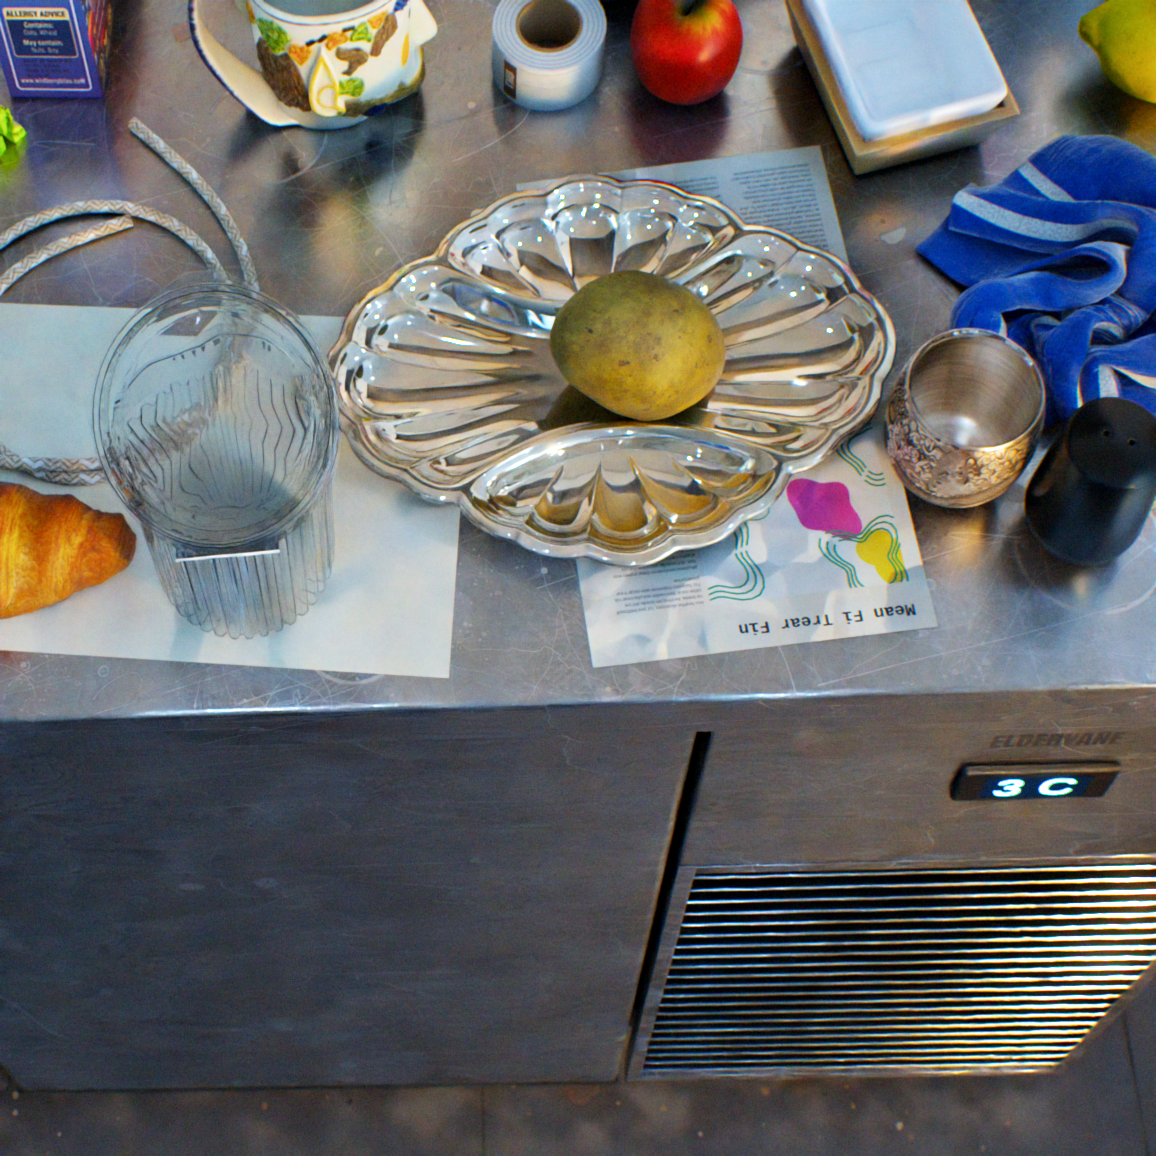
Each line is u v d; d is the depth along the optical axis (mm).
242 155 1188
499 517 1048
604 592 1042
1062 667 1003
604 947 1405
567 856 1255
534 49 1163
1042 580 1025
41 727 1045
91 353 1135
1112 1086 1794
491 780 1153
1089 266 1083
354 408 1087
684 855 1258
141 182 1186
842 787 1163
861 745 1112
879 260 1118
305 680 1036
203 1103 1857
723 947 1441
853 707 1018
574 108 1182
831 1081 1817
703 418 1080
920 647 1014
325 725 1041
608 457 1073
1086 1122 1782
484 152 1174
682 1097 1822
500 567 1054
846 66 1117
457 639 1038
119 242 1168
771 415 1074
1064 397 1043
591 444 1070
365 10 1083
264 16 1097
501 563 1055
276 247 1157
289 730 1047
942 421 1060
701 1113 1814
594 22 1168
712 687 1014
